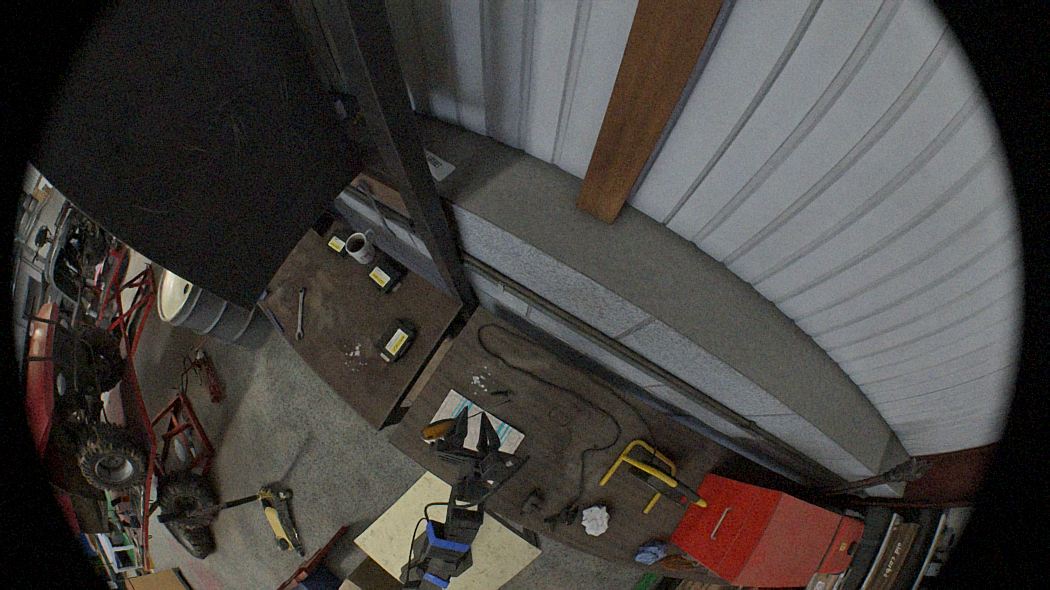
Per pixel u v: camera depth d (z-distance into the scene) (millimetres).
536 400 816
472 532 348
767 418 502
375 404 796
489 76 449
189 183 156
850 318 331
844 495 564
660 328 480
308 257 963
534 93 436
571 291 569
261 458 1370
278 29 147
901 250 167
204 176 171
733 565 355
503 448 759
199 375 1394
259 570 941
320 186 348
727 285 493
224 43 104
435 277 1209
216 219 211
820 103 167
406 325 887
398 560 656
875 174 155
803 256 349
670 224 521
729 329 461
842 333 370
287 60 185
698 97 286
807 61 140
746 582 300
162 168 115
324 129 297
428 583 338
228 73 131
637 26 204
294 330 860
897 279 194
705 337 455
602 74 341
